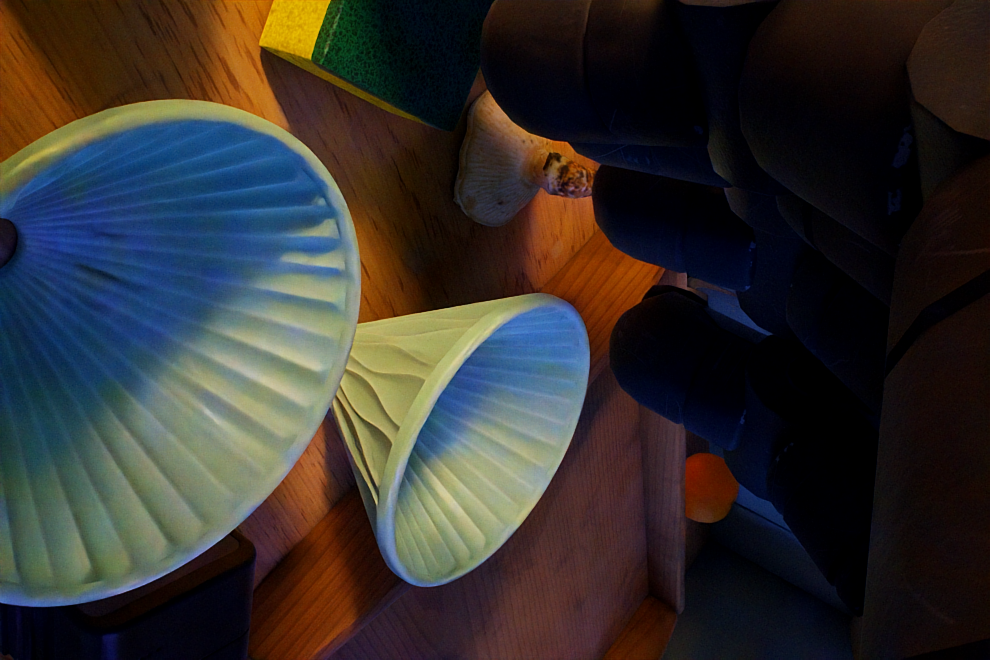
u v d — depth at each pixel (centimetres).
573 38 9.9
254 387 25.2
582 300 48.3
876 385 14.1
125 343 25.2
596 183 17.6
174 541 23.3
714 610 94.2
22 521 20.9
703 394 17.9
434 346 31.6
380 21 28.5
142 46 26.2
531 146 39.2
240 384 25.3
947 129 5.9
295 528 40.7
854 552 15.6
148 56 26.4
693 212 16.3
